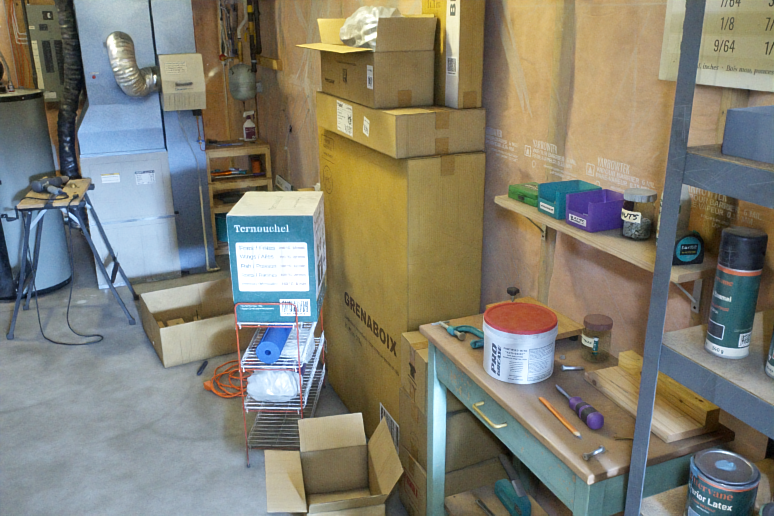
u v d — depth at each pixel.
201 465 2.870
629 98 1.769
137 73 4.244
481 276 2.515
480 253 2.482
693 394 1.594
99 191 4.544
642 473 1.265
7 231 4.418
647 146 1.736
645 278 1.802
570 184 1.942
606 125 1.866
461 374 1.932
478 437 2.400
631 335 1.887
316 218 2.630
